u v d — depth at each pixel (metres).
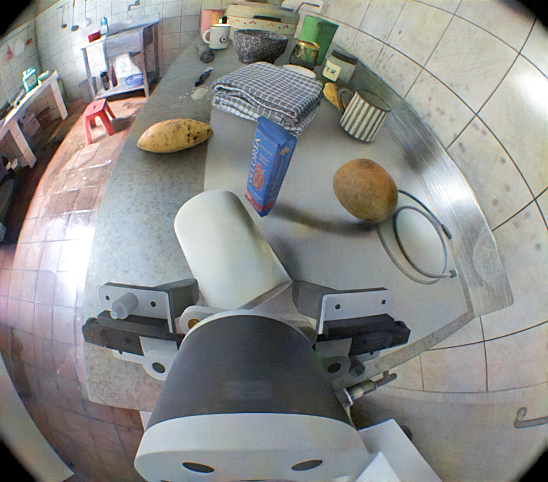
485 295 0.249
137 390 0.144
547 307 0.120
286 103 0.288
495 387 0.181
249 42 0.404
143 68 1.273
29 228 0.782
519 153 0.171
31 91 0.605
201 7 1.116
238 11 0.458
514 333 0.182
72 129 1.230
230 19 0.502
